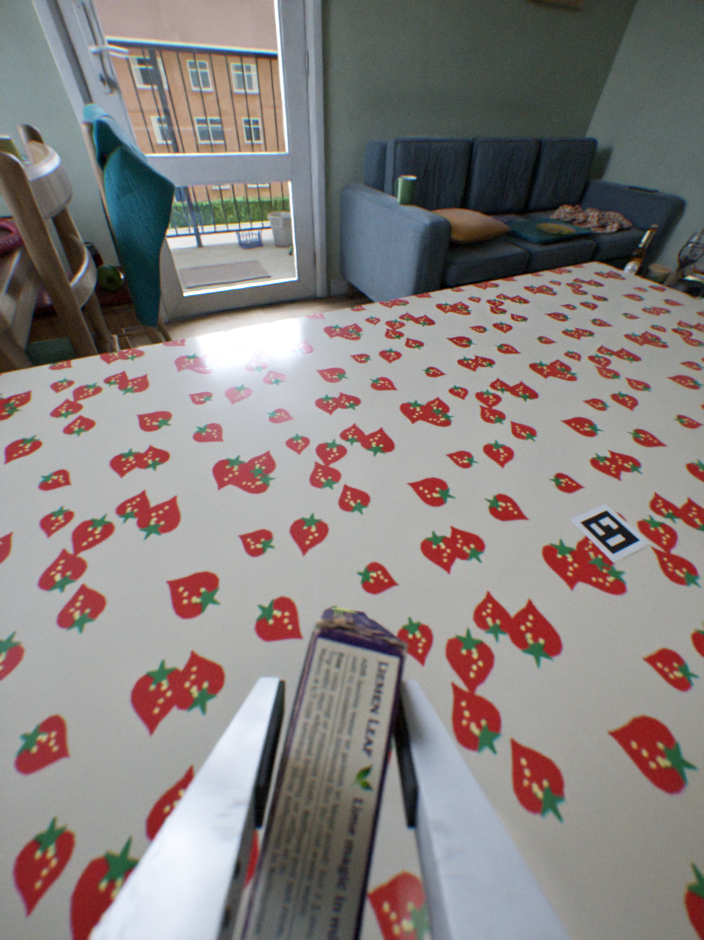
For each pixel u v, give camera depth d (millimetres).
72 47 1273
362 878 81
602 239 1964
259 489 323
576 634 246
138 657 226
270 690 106
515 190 2113
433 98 1883
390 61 1701
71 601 248
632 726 211
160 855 65
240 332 523
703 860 174
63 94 1333
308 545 286
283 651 232
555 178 2186
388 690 94
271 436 372
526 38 1891
